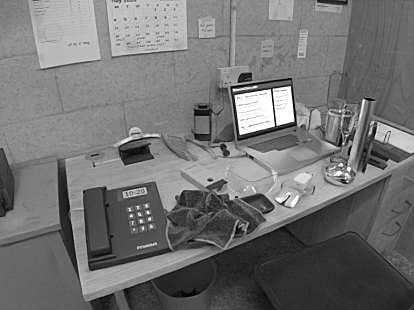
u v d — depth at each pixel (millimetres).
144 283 1355
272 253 1535
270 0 1172
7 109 876
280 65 1357
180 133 1190
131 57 1013
